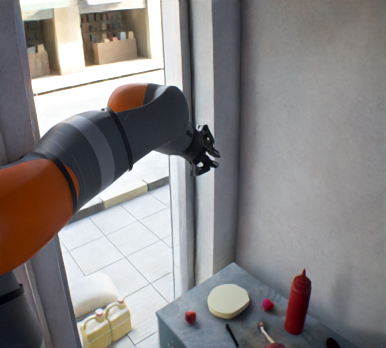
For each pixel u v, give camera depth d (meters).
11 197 0.376
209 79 1.021
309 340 0.832
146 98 0.649
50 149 0.470
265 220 1.110
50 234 0.415
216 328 0.923
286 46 0.898
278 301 0.981
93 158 0.517
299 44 0.861
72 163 0.477
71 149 0.492
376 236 0.771
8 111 0.705
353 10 0.713
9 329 0.414
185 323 0.954
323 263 0.932
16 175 0.403
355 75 0.746
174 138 0.640
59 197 0.430
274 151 1.018
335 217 0.871
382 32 0.667
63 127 0.529
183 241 1.285
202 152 0.825
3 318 0.421
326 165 0.868
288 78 0.917
